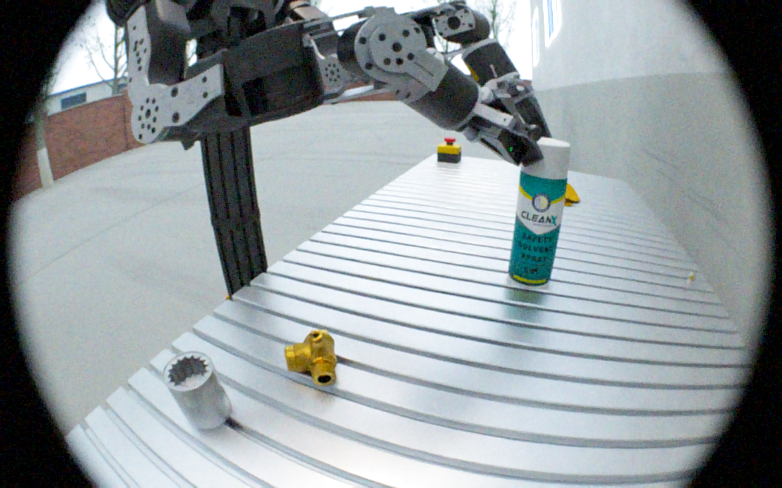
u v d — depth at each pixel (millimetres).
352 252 535
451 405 271
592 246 545
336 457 224
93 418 203
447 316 388
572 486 180
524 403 273
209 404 228
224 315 384
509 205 733
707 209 708
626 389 257
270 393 280
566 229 613
